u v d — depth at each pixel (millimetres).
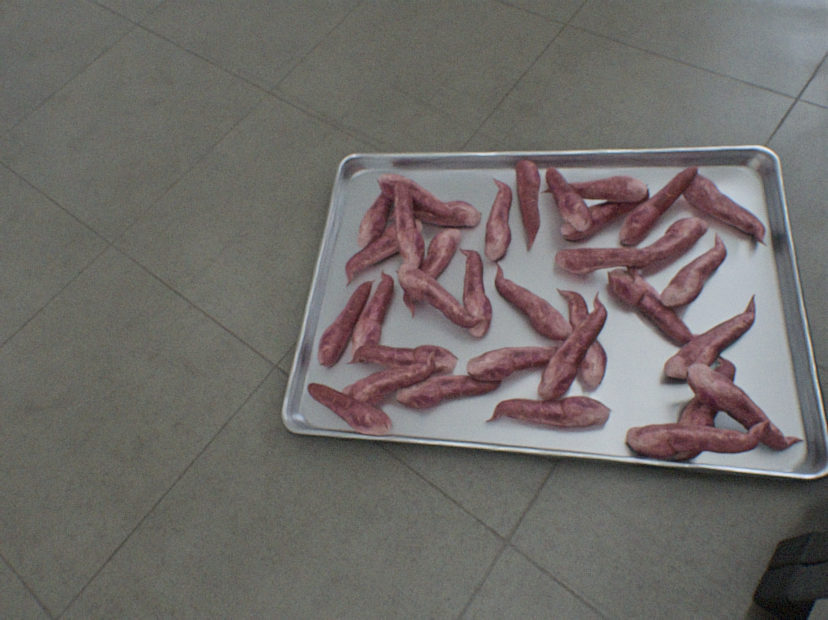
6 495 689
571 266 683
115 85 993
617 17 888
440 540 594
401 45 935
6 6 1140
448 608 566
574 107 824
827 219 690
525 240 737
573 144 795
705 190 696
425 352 651
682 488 583
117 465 684
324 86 920
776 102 775
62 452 702
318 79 929
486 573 575
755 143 751
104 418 714
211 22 1032
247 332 739
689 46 841
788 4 847
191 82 969
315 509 627
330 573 596
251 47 987
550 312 654
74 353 763
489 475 615
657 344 651
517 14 925
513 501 600
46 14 1111
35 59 1055
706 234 703
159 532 642
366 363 693
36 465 700
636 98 814
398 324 711
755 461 584
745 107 779
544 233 738
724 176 735
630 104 811
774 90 784
